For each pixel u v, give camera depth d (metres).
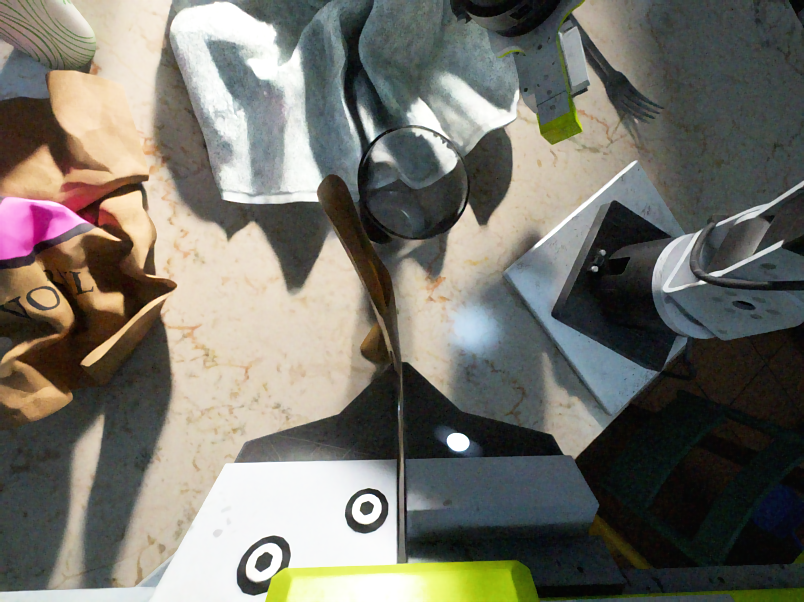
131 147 0.270
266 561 0.052
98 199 0.275
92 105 0.254
